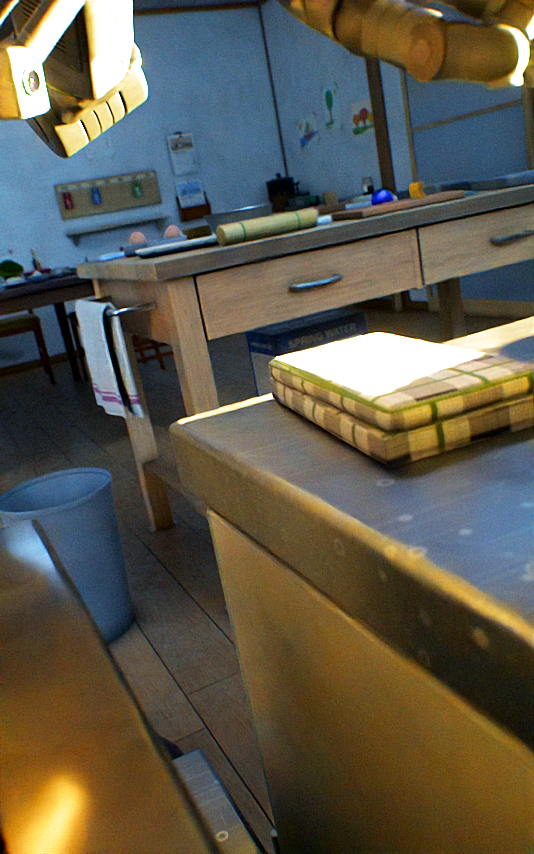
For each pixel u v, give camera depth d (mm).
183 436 369
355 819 297
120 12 451
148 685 1623
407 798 247
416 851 252
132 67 526
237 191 6527
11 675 213
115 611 1819
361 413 288
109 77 503
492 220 1978
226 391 4122
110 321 1862
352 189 5851
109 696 195
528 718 174
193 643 1753
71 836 152
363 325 2409
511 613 174
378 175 5502
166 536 2374
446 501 236
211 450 337
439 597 194
